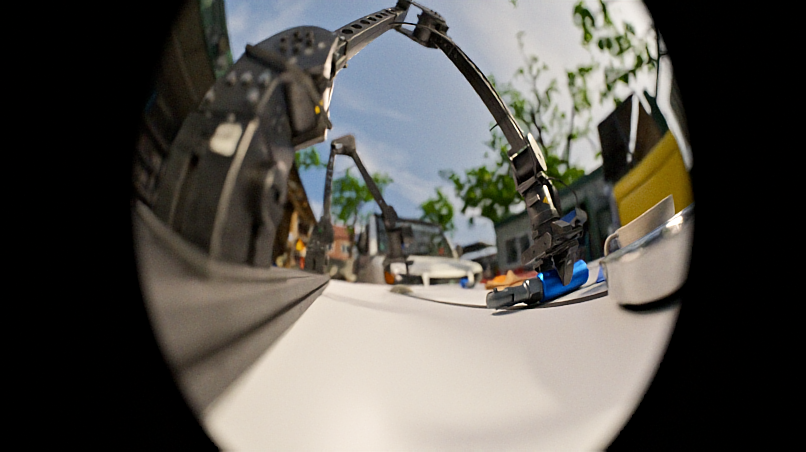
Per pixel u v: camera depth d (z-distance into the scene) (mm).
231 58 634
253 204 67
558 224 192
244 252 60
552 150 4912
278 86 74
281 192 96
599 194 2175
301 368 56
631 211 420
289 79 79
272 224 83
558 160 3722
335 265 10211
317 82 108
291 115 115
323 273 523
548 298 178
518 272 4003
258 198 68
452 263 2536
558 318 104
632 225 69
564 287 169
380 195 759
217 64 470
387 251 2870
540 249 206
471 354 97
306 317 150
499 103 286
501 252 5232
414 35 333
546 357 56
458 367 81
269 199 76
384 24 218
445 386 62
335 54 132
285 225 8126
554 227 201
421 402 50
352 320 189
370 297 458
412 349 117
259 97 61
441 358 98
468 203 5678
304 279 184
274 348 61
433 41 325
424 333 160
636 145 634
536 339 86
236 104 52
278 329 74
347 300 344
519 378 50
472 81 309
